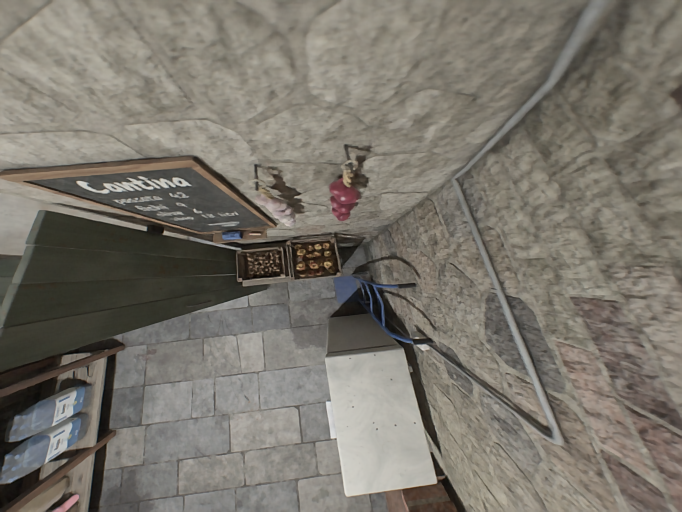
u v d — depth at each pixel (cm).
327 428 156.0
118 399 160.5
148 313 64.4
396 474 83.5
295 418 157.7
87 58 17.5
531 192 32.9
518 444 45.9
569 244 28.7
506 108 29.3
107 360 168.3
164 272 71.2
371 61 20.2
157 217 56.6
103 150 29.1
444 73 22.7
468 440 67.3
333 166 40.1
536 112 28.7
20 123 23.4
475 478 67.0
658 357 22.0
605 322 26.5
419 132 32.2
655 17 15.5
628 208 21.4
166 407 159.2
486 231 44.3
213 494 144.4
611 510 30.4
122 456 150.2
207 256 96.4
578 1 17.3
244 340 173.4
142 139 27.5
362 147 34.9
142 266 63.0
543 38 20.0
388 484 82.5
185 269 81.5
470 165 43.0
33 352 39.5
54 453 125.9
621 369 25.9
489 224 43.6
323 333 175.4
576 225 27.5
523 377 41.9
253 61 19.1
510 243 39.3
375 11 16.3
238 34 16.9
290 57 19.3
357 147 34.7
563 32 19.6
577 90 22.8
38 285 40.5
